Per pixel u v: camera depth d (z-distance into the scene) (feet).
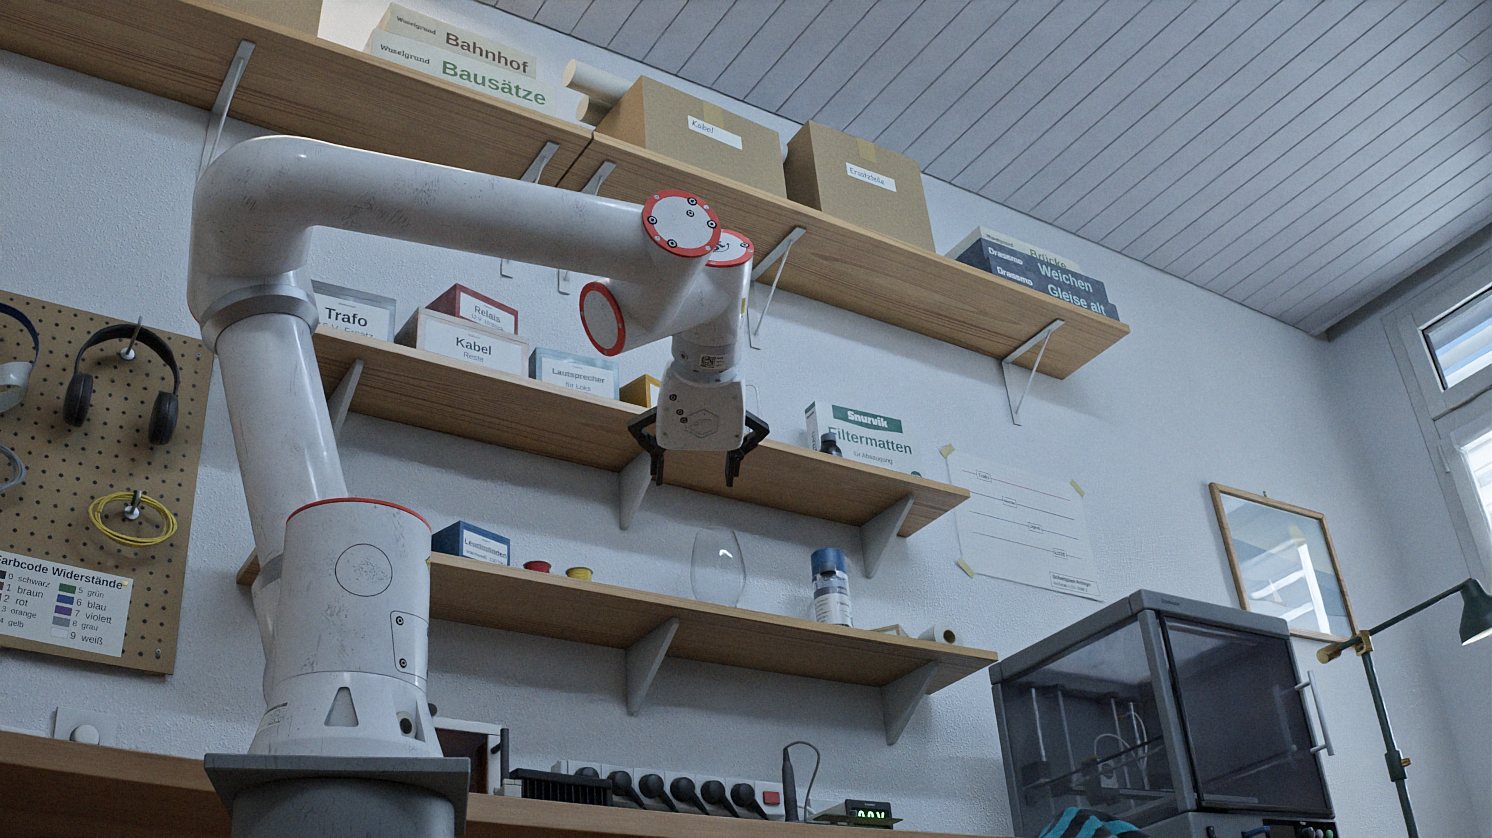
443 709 6.822
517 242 4.166
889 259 9.518
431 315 7.193
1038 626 9.510
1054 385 11.004
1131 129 11.101
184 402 6.782
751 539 8.476
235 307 4.106
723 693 7.798
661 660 7.268
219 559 6.556
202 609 6.386
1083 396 11.155
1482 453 12.207
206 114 7.787
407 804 2.994
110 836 4.429
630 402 7.792
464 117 8.025
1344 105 10.949
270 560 3.804
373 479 7.248
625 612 7.109
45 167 7.036
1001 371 10.702
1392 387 13.412
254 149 3.957
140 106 7.559
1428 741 11.643
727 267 4.682
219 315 4.116
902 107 10.736
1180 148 11.353
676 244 4.240
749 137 9.174
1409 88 10.793
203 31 7.263
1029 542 9.873
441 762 2.977
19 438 6.209
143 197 7.290
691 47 10.039
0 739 3.711
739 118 9.212
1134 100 10.798
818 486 8.469
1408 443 13.105
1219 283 13.117
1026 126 11.005
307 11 7.560
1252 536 11.526
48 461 6.238
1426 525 12.718
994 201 11.848
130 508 6.349
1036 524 10.016
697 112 8.976
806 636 7.579
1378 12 10.027
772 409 9.125
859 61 10.268
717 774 7.508
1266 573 11.378
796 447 8.117
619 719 7.347
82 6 7.015
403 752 3.068
